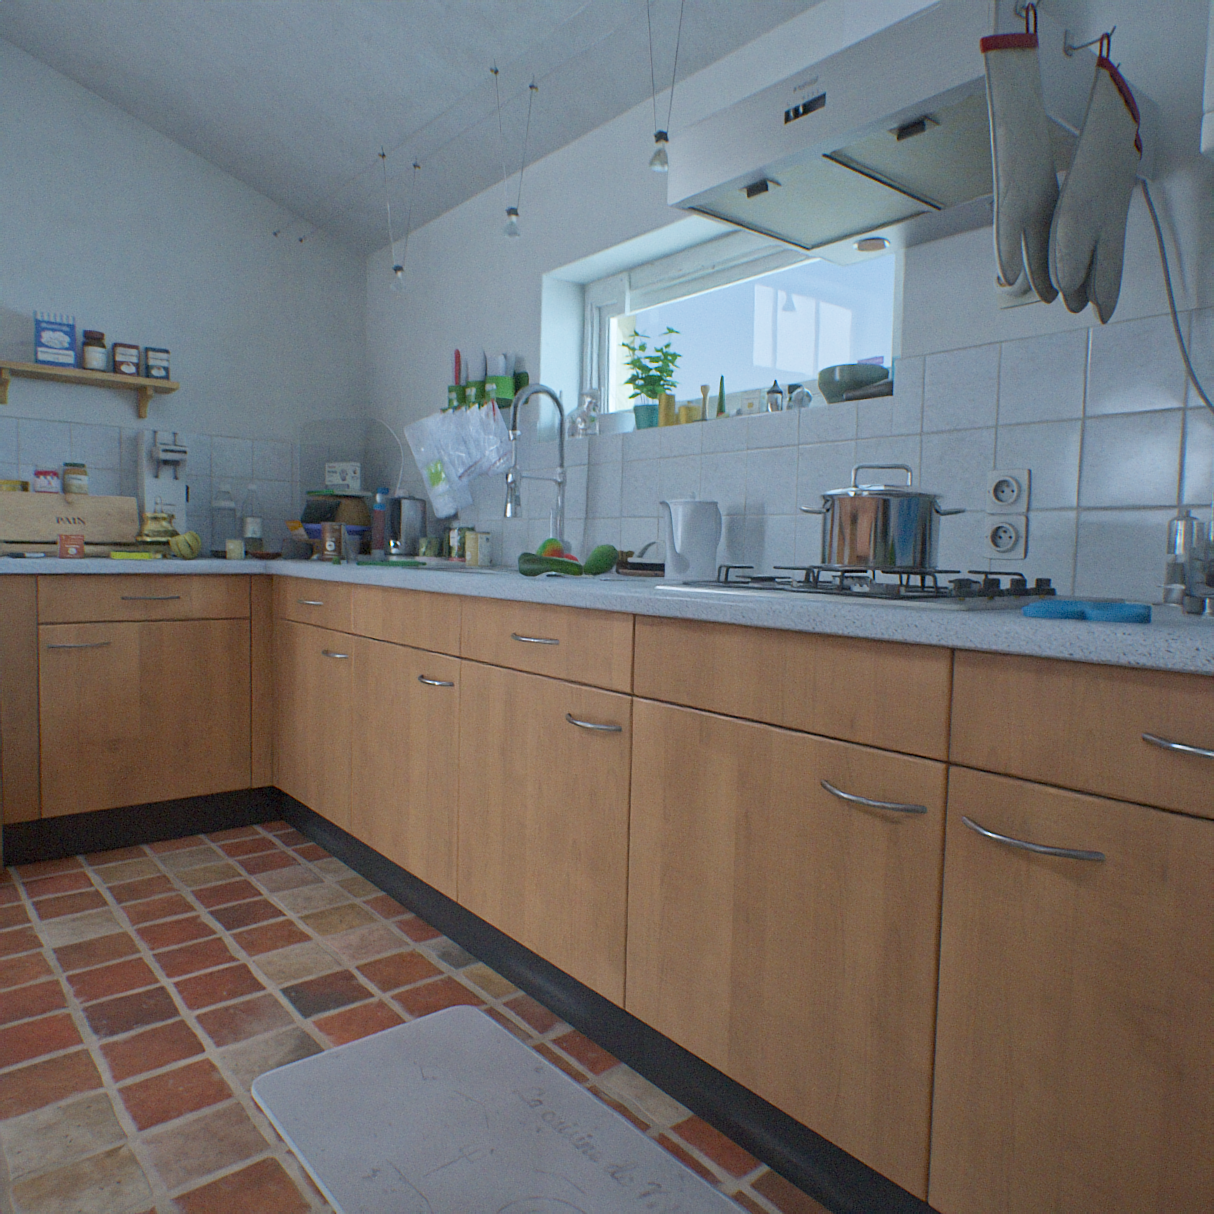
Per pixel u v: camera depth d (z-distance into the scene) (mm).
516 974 1980
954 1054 1111
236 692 2952
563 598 1667
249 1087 1599
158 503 3180
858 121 1282
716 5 2027
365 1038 1755
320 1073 1636
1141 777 939
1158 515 1446
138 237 3220
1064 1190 1010
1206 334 1388
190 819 2936
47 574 2601
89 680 2683
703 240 2436
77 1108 1529
